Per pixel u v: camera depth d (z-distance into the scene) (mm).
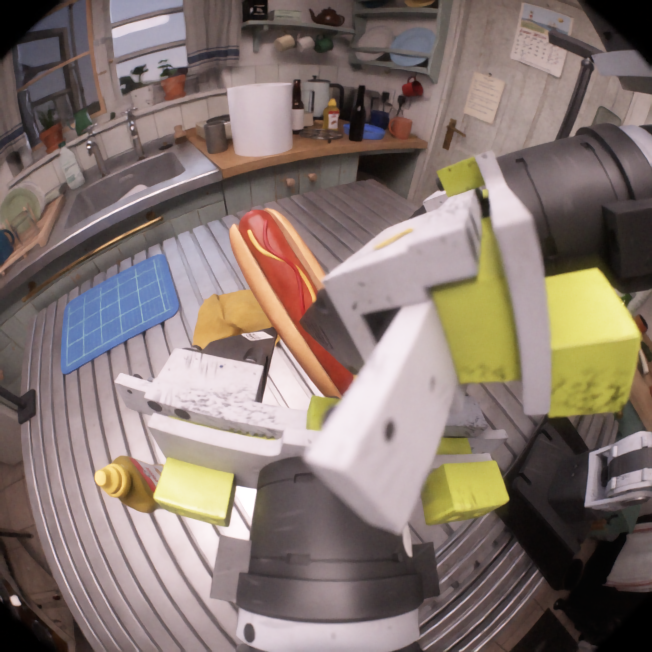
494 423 353
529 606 511
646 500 84
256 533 63
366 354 60
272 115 583
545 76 388
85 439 290
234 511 271
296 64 848
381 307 50
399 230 65
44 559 444
